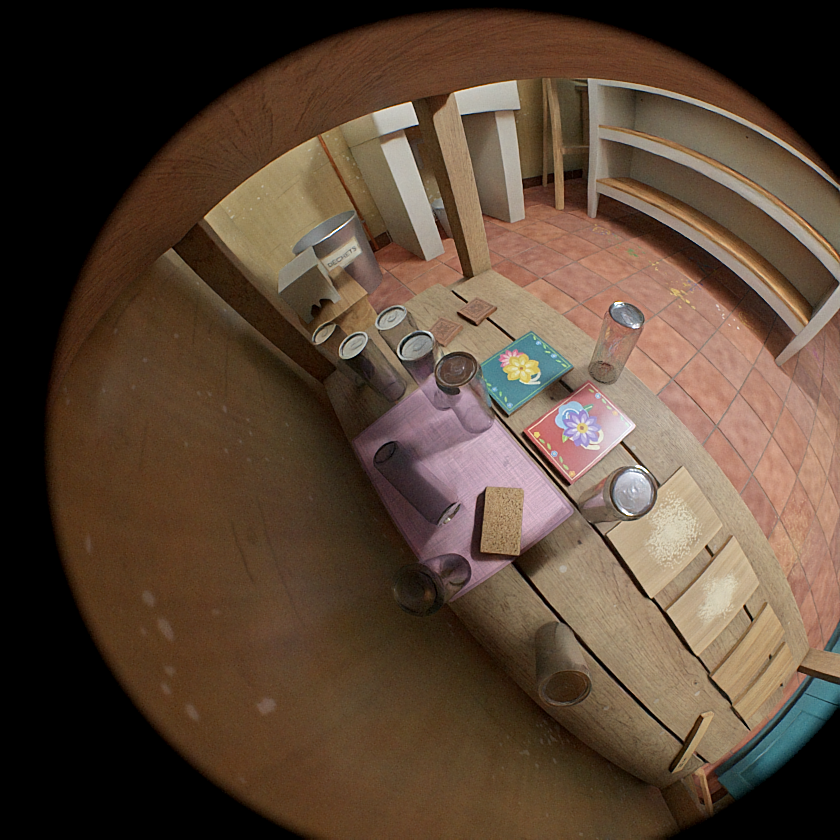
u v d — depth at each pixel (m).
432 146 0.298
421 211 0.779
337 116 0.103
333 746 0.082
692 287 0.781
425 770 0.108
